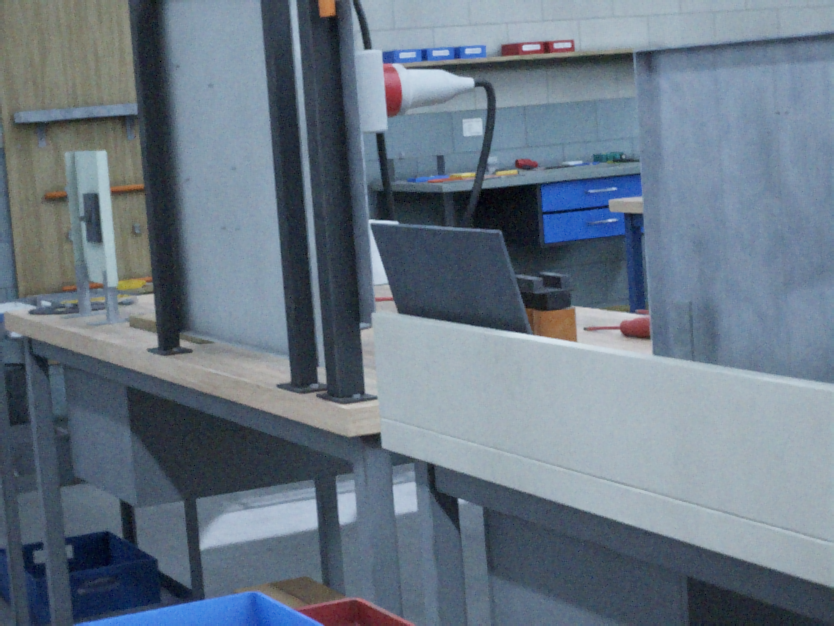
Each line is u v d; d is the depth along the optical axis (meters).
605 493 1.903
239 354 3.076
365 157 8.915
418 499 2.372
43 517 4.094
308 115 2.497
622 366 1.847
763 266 1.728
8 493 4.282
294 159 2.610
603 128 9.471
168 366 3.104
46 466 4.076
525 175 8.505
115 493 3.826
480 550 5.430
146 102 3.113
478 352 2.115
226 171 2.931
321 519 4.382
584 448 1.930
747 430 1.672
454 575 2.365
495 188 8.850
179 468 3.732
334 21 2.476
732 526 1.709
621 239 9.562
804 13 9.961
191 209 3.096
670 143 1.840
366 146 8.914
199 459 3.749
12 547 4.295
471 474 2.165
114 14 8.321
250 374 2.837
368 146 8.918
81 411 3.983
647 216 1.865
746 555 1.695
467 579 5.118
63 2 8.218
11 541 4.293
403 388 2.302
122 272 8.419
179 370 3.056
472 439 2.153
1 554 4.714
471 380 2.138
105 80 8.324
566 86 9.362
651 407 1.808
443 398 2.207
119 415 3.737
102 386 3.820
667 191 1.854
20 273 8.218
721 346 1.802
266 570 5.379
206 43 2.946
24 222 8.211
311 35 2.463
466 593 4.976
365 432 2.481
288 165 2.607
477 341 2.114
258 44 2.754
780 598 1.721
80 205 3.842
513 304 2.081
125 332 3.508
